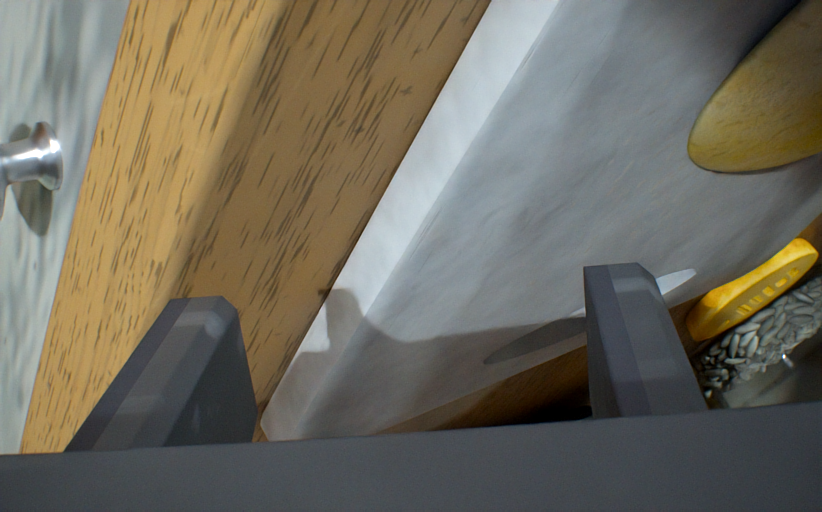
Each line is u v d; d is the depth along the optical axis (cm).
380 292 21.3
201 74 15.6
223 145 16.2
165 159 17.2
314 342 23.8
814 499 7.3
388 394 27.3
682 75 19.9
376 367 24.9
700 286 35.6
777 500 7.4
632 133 21.0
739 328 49.9
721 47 19.8
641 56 18.3
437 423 37.3
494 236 21.8
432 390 29.1
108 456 8.8
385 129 18.3
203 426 13.0
